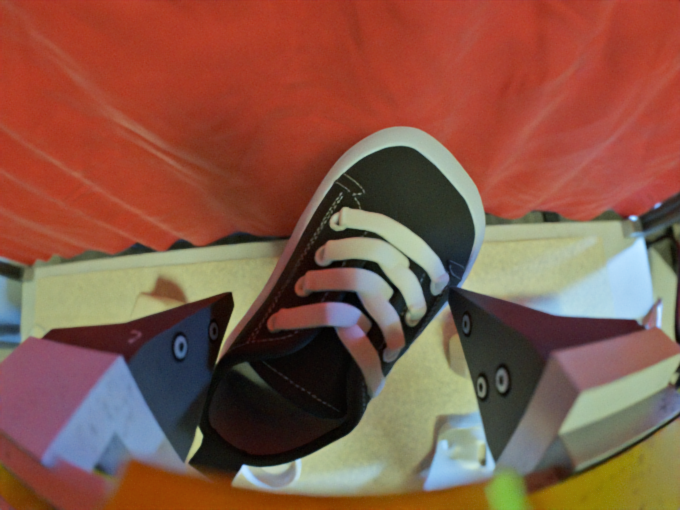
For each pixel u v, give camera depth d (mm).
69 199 217
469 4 91
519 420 51
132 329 64
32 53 73
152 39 95
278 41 124
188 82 129
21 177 157
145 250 1372
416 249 93
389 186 102
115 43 89
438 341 333
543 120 178
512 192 296
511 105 159
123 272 394
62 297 400
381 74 137
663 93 103
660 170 180
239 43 119
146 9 80
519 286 335
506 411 57
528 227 353
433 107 161
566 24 85
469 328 84
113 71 104
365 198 102
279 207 303
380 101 158
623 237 331
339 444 317
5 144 122
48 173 177
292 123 192
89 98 123
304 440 104
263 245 382
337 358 91
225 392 130
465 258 110
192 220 322
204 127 166
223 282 373
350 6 99
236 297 366
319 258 96
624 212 326
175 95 134
